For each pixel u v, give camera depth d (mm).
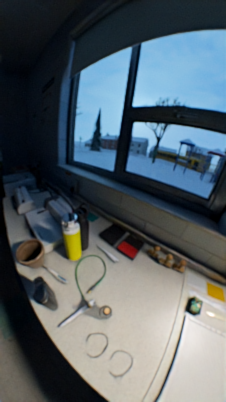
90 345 162
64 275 347
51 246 425
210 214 439
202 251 395
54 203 637
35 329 465
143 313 254
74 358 125
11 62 817
